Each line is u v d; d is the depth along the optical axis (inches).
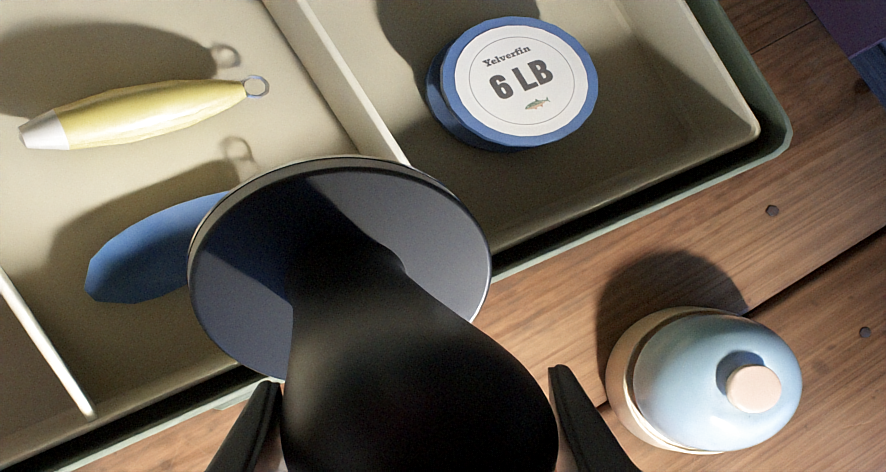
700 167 15.75
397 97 14.95
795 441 19.15
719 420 16.87
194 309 8.34
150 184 13.90
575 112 14.75
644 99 16.04
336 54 13.39
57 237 13.53
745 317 19.24
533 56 14.65
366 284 7.25
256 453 5.94
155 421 12.28
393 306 6.66
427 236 8.49
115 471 15.88
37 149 13.55
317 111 14.61
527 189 15.38
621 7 15.96
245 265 8.26
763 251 19.31
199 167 14.10
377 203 8.28
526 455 5.75
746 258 19.20
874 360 19.76
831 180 19.85
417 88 15.05
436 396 5.63
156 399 12.34
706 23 15.01
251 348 8.58
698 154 15.23
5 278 12.42
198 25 14.26
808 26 20.00
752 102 15.14
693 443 17.23
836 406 19.45
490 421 5.65
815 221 19.67
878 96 55.62
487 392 5.73
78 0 13.86
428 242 8.52
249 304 8.41
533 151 15.46
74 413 13.37
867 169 20.09
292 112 14.52
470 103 14.33
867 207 20.02
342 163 8.21
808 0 33.62
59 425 13.06
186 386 12.45
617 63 15.97
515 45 14.59
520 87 14.56
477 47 14.43
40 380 13.32
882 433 19.67
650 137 16.01
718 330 17.21
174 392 12.41
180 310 13.87
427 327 6.22
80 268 13.57
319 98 14.64
